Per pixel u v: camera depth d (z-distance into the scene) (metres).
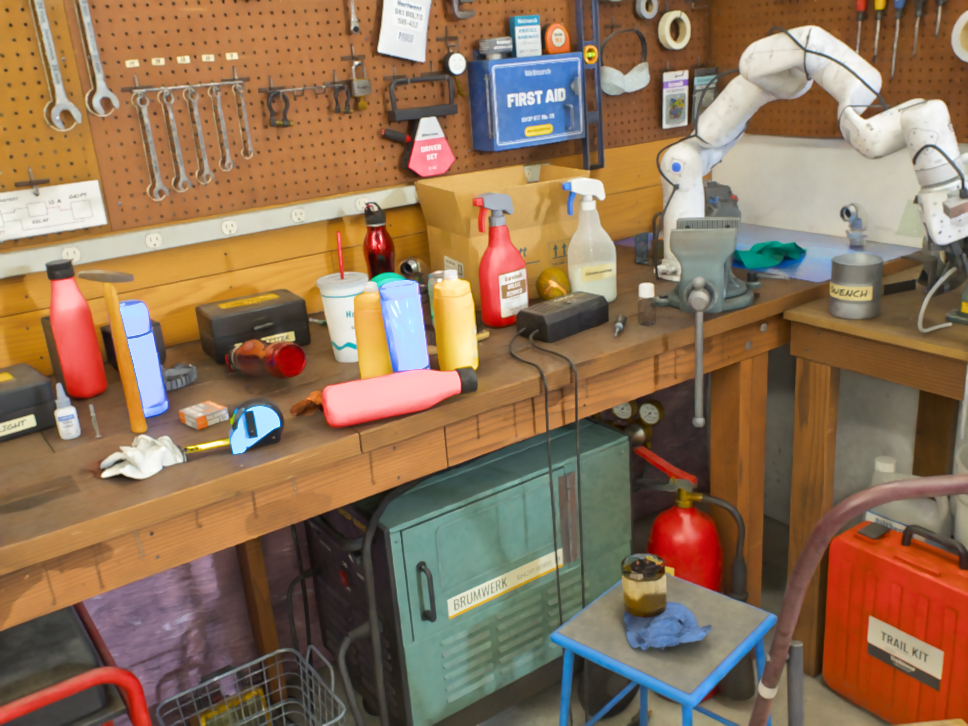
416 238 2.285
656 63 2.603
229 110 1.947
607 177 2.598
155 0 1.815
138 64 1.824
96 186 1.816
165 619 2.148
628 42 2.526
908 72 2.239
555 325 1.834
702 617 1.746
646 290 1.872
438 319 1.651
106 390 1.758
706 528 2.093
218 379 1.773
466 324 1.649
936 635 1.925
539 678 2.074
